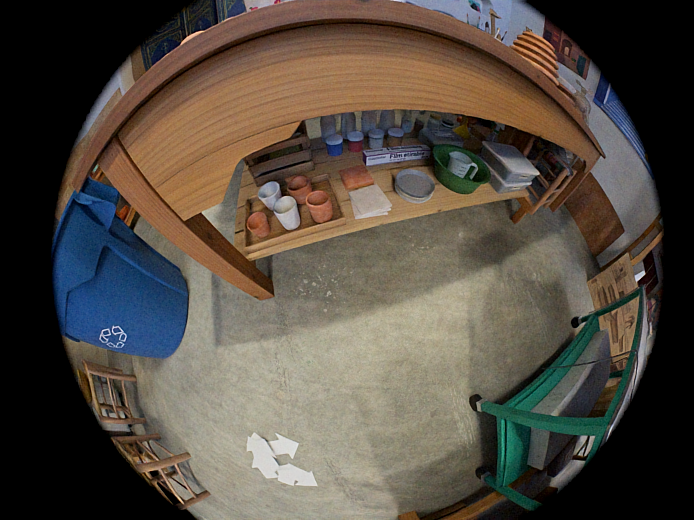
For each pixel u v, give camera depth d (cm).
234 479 28.3
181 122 11.9
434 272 74.5
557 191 76.8
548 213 94.9
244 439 42.1
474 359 58.2
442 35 9.6
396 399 53.5
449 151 70.5
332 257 77.3
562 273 72.9
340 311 67.8
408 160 76.0
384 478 37.0
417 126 86.5
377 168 73.0
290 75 13.8
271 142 21.3
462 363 58.0
